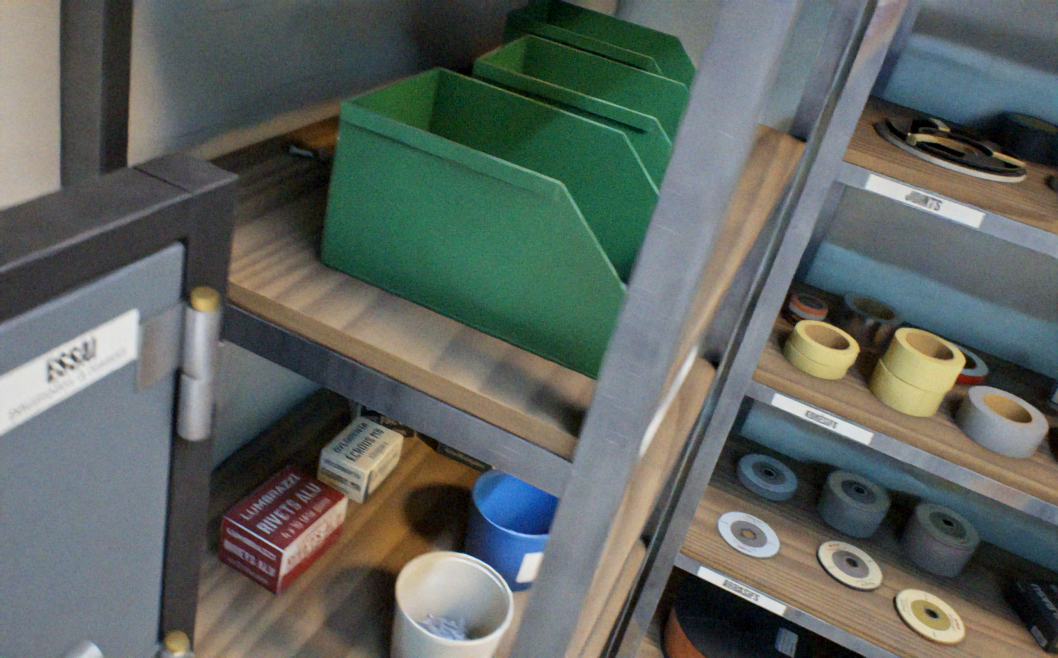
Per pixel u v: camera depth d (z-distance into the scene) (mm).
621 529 1126
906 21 1665
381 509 1061
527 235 636
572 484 602
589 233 618
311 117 969
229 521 915
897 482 1991
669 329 536
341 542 1004
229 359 1002
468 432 625
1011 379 1738
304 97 943
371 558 994
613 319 635
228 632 874
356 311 664
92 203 478
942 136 1531
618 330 549
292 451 1111
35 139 651
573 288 637
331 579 957
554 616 649
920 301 1837
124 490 561
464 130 788
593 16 1141
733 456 2010
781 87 1795
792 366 1584
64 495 510
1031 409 1536
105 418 518
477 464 1154
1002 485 1450
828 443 2020
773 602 1689
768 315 1495
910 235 1800
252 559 920
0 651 511
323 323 642
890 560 1826
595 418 577
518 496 1053
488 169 626
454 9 1182
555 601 643
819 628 1672
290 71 903
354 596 945
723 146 486
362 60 1020
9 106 621
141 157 756
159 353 537
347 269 703
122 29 675
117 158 720
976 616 1741
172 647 667
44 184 674
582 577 627
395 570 987
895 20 1274
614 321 635
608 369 561
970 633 1697
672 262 521
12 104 622
